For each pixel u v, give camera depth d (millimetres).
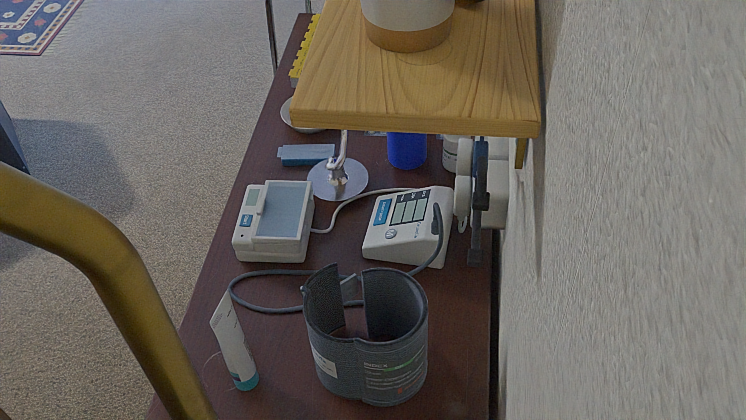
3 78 2720
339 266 961
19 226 231
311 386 836
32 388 1757
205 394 363
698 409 169
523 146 654
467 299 911
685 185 189
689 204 185
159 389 332
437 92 543
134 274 273
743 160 151
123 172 2302
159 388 331
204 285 951
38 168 2339
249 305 916
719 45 170
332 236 1000
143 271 279
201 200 2191
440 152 1111
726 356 154
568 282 373
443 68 565
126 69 2717
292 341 881
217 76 2651
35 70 2746
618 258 261
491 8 624
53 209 238
